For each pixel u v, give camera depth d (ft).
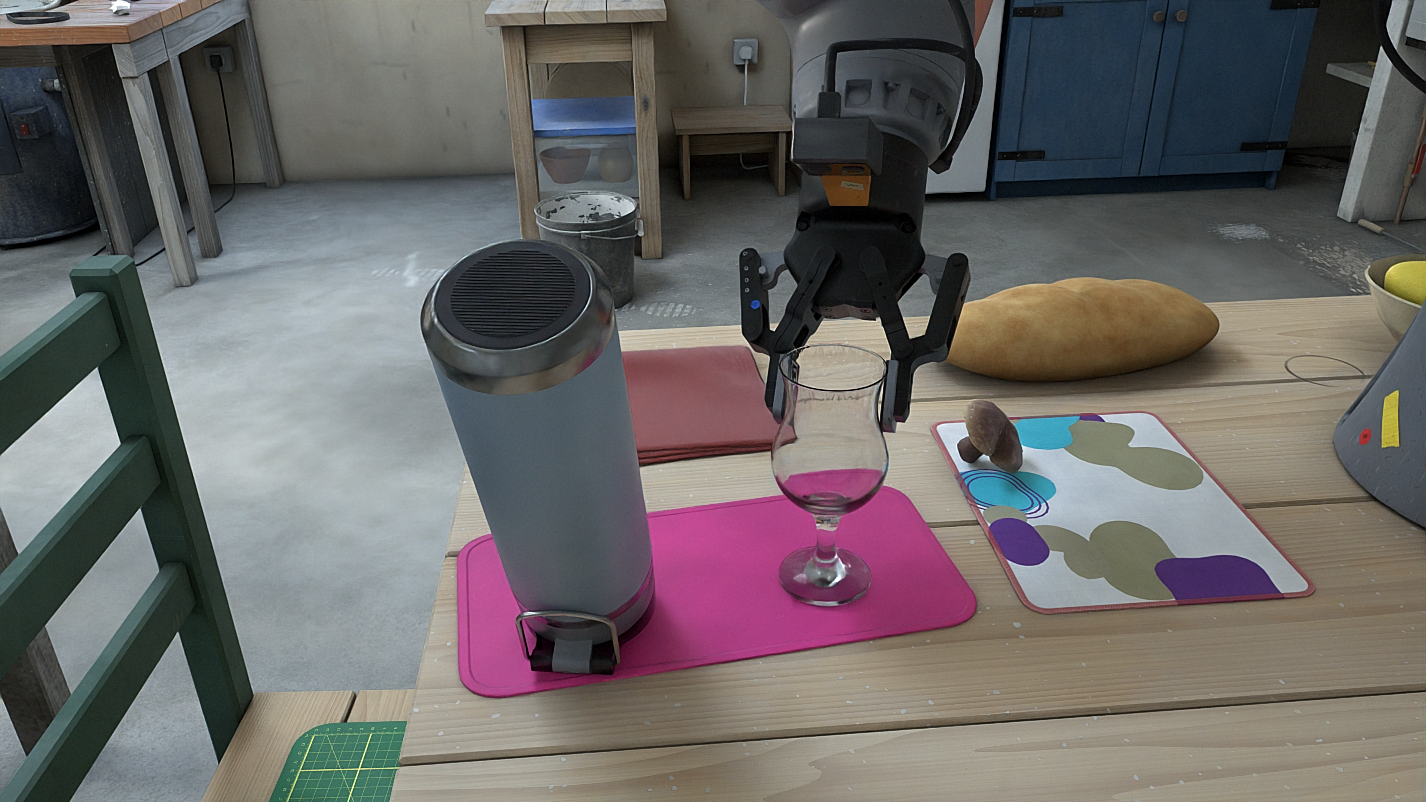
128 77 9.378
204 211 10.730
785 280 10.180
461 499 2.460
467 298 1.466
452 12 12.539
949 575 2.178
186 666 5.610
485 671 1.951
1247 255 10.571
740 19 12.835
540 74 12.532
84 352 2.499
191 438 7.709
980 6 2.207
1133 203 12.033
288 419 7.935
